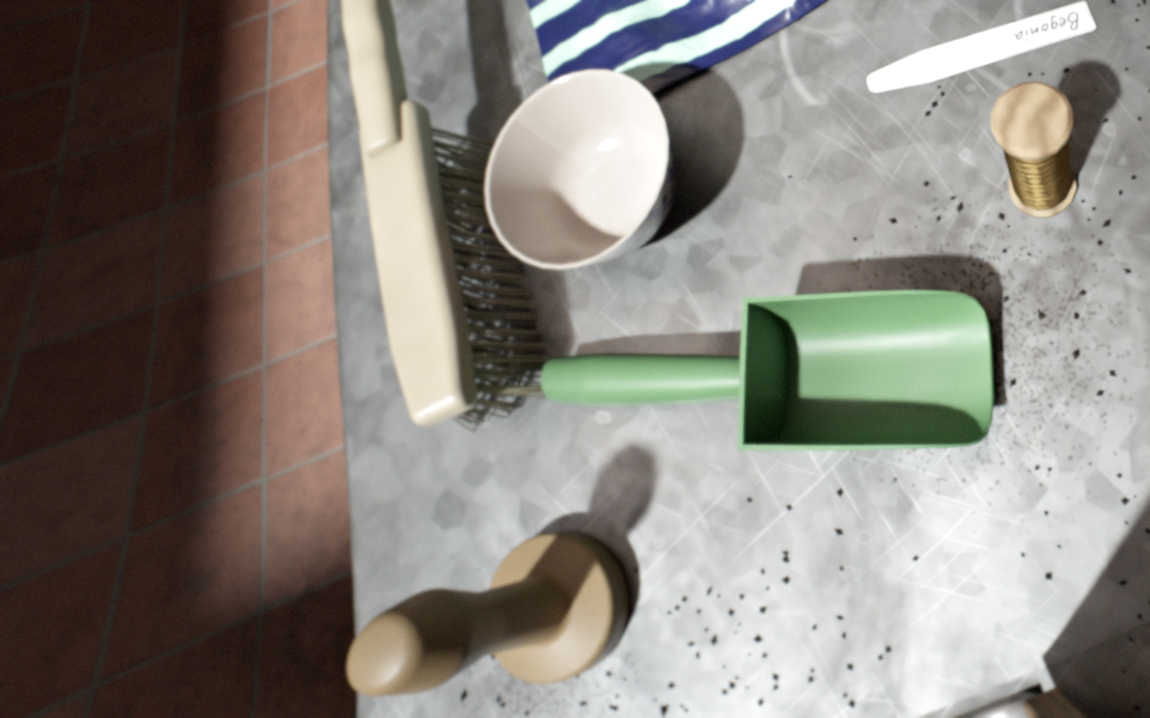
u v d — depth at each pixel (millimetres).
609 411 361
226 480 1179
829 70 428
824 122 417
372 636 230
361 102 354
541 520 341
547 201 384
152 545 1145
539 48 442
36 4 1591
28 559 1147
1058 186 366
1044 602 326
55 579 1134
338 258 394
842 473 349
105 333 1286
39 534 1160
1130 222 391
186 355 1265
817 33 437
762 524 341
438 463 351
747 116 420
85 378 1255
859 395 356
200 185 1400
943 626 323
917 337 361
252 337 1275
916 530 339
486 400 340
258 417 1219
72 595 1123
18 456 1209
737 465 351
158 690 1067
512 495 345
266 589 1112
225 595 1111
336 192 410
